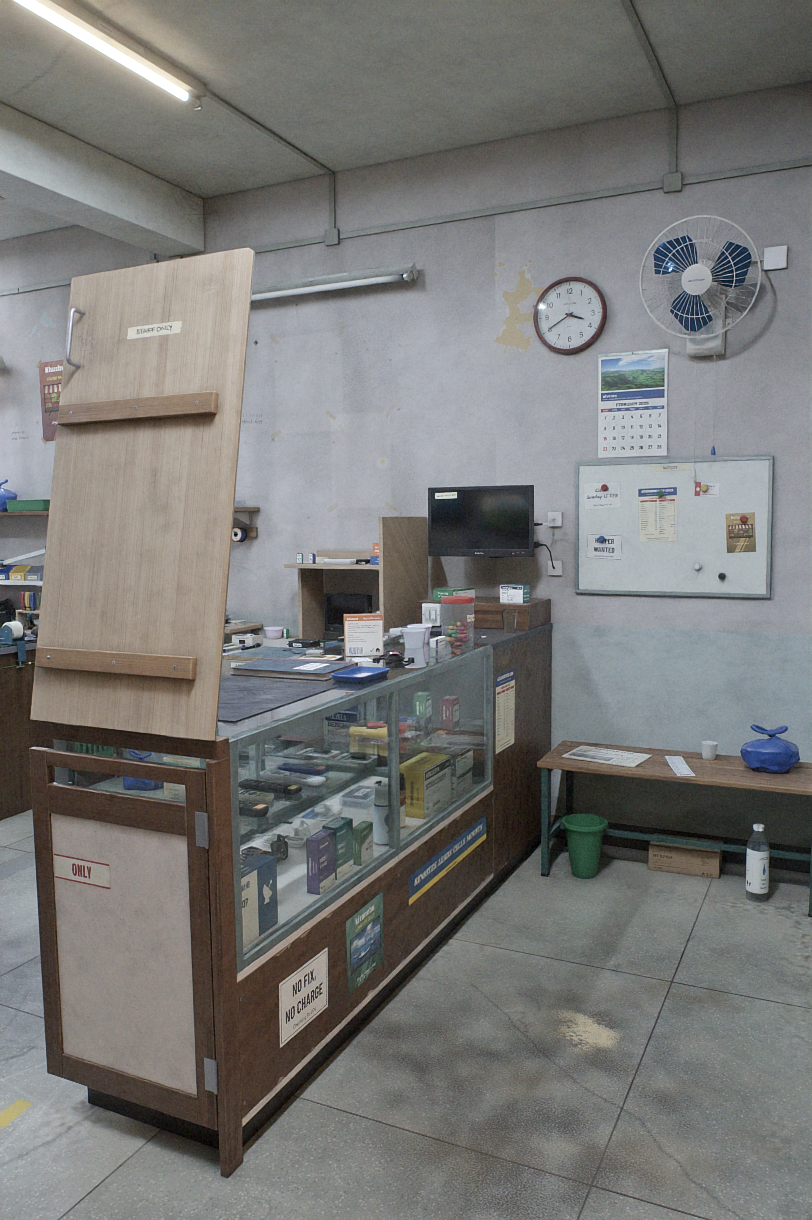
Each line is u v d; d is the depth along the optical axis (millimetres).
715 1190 1835
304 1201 1820
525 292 3765
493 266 3814
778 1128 2020
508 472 3862
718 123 3394
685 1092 2156
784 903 3211
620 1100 2130
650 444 3596
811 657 3413
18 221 4689
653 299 3549
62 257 4818
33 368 4971
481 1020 2485
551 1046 2356
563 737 3855
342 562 3911
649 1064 2271
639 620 3678
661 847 3510
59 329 4868
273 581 4415
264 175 4118
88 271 4749
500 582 3918
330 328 4167
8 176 3418
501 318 3818
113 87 3254
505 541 3669
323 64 3113
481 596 3961
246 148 3814
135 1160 1942
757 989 2626
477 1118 2073
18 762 4290
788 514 3406
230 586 4526
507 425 3846
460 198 3850
